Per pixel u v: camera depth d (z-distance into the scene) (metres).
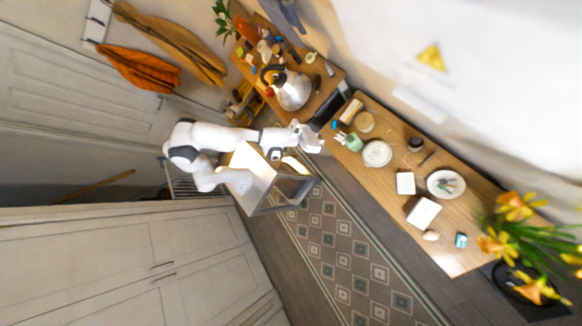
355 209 1.540
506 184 0.565
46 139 1.520
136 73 1.432
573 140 0.142
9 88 1.257
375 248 1.414
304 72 1.014
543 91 0.129
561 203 0.429
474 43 0.138
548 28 0.099
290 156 1.840
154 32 1.320
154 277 1.337
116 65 1.334
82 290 1.069
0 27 1.029
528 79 0.130
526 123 0.163
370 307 1.391
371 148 0.774
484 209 0.587
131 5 1.239
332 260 1.606
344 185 1.618
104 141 1.780
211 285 1.561
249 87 1.956
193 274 1.530
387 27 0.198
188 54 1.501
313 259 1.715
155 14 1.332
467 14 0.125
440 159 0.667
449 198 0.622
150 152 2.114
